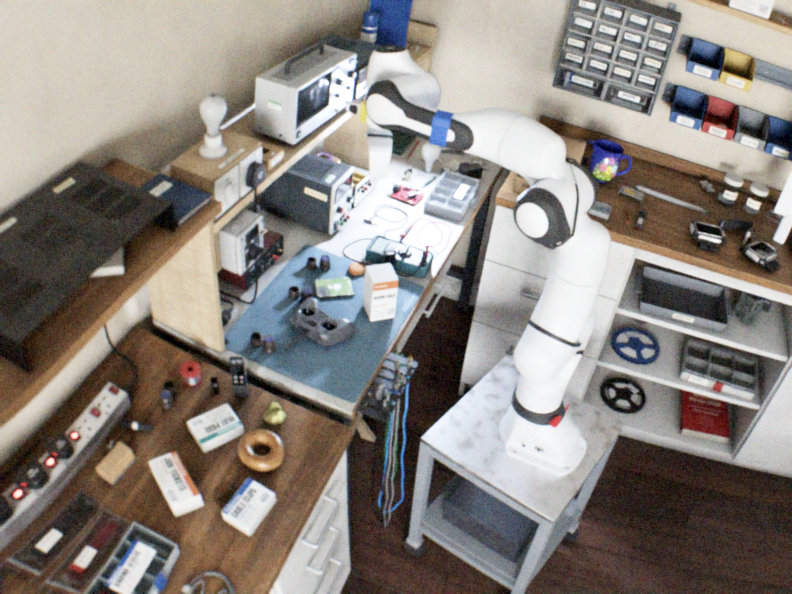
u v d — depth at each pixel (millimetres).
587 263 1331
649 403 2544
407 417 2322
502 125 1312
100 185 990
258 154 1369
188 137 1456
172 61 1293
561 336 1395
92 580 847
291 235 1855
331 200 1835
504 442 1609
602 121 2453
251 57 1645
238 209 1338
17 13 783
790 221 2164
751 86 2296
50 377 717
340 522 1461
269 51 1731
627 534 2119
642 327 2512
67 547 875
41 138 919
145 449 1115
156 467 1054
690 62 2122
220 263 1332
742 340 2192
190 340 1415
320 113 1653
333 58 1687
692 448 2487
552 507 1478
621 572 1980
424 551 1837
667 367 2354
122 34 1079
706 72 2127
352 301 1699
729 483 2411
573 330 1403
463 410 1666
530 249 2094
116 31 1056
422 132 1326
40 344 740
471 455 1550
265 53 1713
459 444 1569
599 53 2224
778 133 2342
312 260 1774
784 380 2173
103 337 1248
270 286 1653
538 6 2292
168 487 1030
